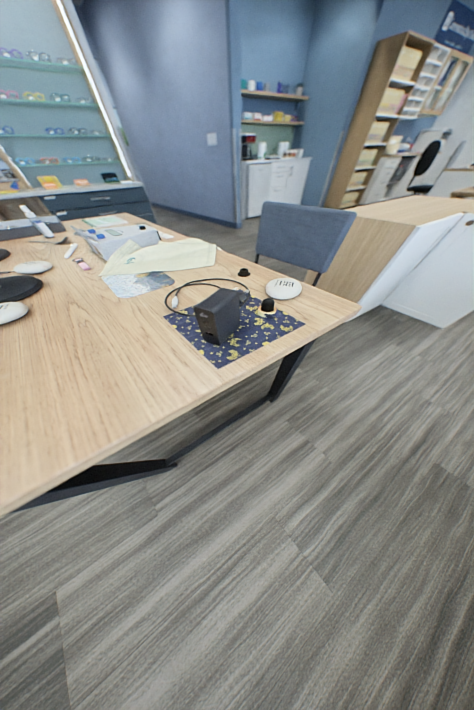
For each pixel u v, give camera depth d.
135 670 0.453
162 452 0.787
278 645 0.471
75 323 0.319
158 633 0.488
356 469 0.726
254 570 0.557
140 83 2.745
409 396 0.933
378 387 0.974
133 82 2.830
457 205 1.032
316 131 3.124
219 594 0.528
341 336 1.249
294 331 0.289
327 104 2.844
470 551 0.571
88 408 0.209
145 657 0.465
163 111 2.749
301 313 0.321
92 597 0.531
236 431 0.839
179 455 0.674
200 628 0.491
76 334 0.299
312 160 3.405
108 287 0.406
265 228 0.863
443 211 0.945
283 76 2.729
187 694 0.431
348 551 0.578
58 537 0.618
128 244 0.504
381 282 1.077
